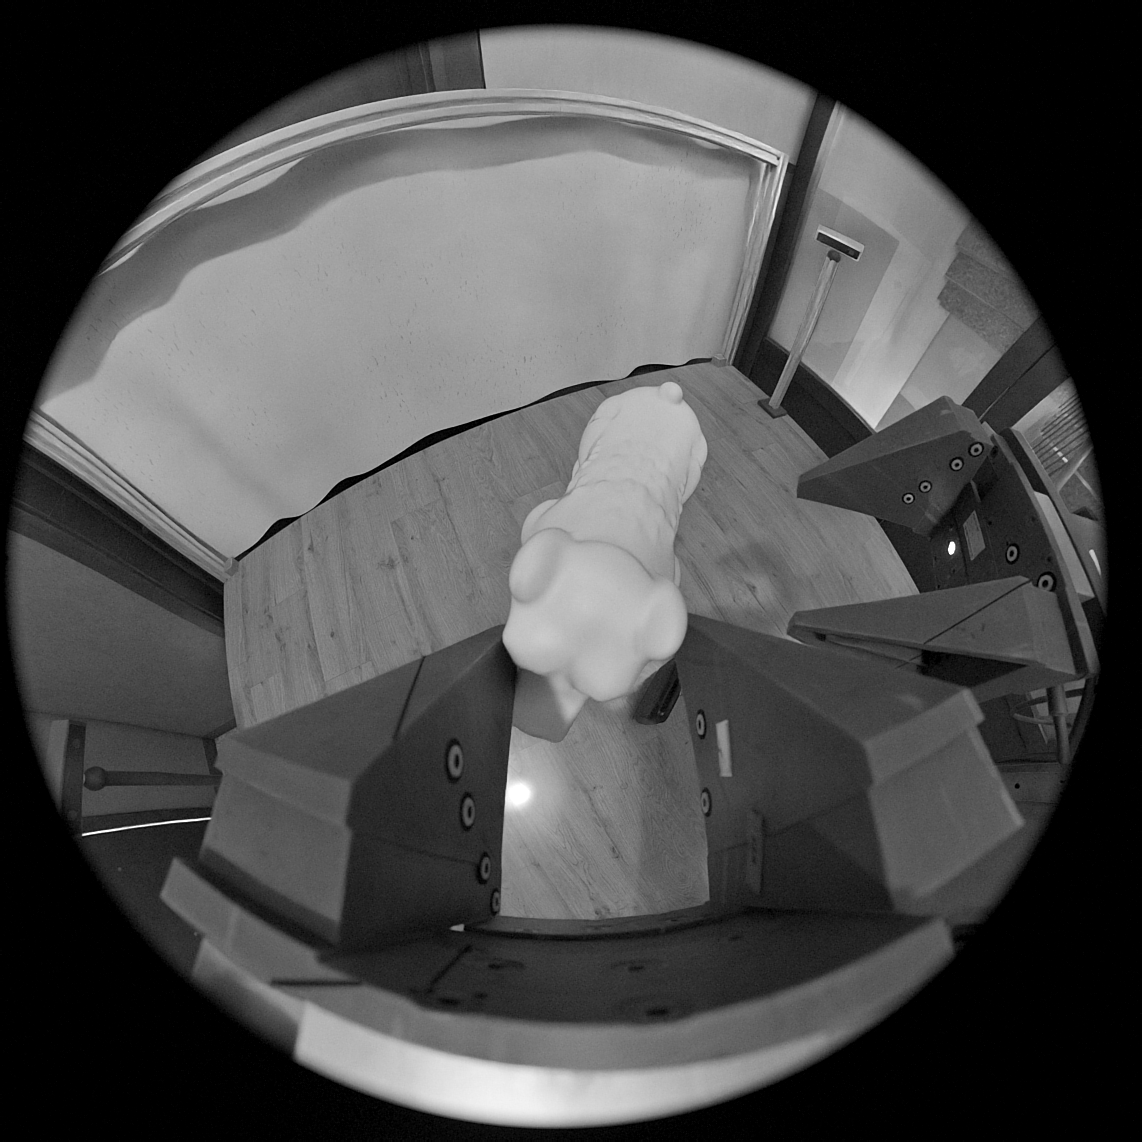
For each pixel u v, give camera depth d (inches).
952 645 1.99
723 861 2.11
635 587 3.42
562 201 12.62
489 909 2.07
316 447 20.87
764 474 23.92
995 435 2.10
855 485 4.58
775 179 10.32
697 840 14.33
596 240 15.73
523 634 3.43
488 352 21.50
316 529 23.08
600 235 15.39
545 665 3.49
